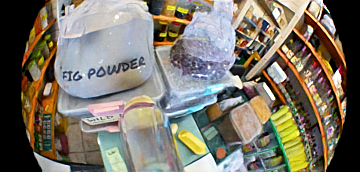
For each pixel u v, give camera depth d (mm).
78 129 876
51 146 329
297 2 473
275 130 847
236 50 2550
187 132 462
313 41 407
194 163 452
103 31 119
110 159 323
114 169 303
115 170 302
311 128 568
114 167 309
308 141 543
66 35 86
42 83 488
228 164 957
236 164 993
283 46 730
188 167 431
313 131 532
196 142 444
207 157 491
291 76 909
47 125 400
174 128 487
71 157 605
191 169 428
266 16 1931
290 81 931
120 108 215
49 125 422
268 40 3450
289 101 841
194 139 449
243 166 1260
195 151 460
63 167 150
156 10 987
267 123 1201
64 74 108
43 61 377
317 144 438
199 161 466
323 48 378
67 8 375
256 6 1592
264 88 999
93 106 174
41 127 316
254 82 1100
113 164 315
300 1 418
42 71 372
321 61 346
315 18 260
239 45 2427
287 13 1710
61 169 134
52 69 623
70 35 89
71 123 853
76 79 126
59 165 138
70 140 725
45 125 377
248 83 1013
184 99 361
